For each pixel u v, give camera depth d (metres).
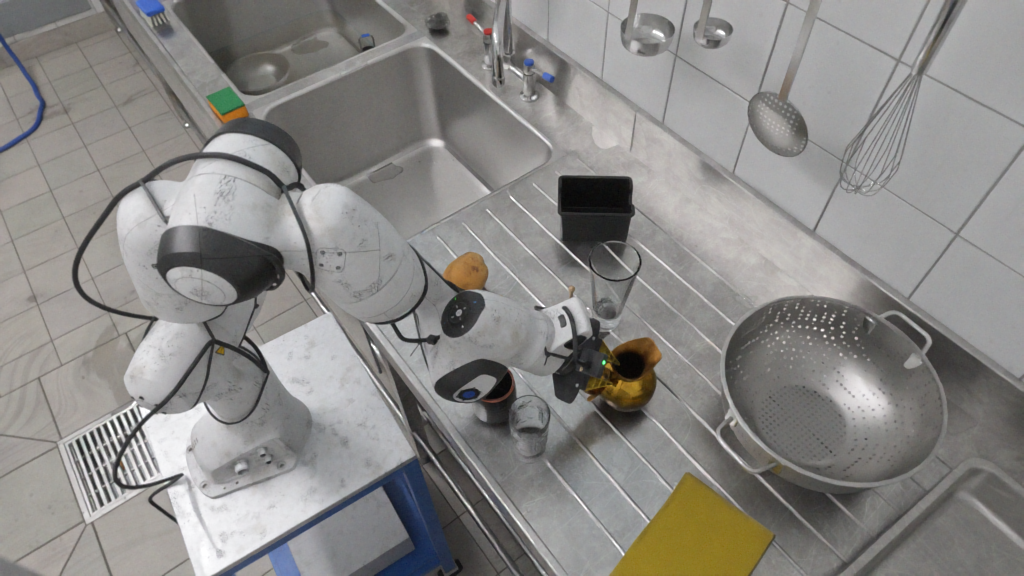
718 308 1.301
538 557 1.059
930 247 1.079
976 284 1.046
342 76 1.792
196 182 0.675
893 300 1.167
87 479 2.082
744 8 1.138
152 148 2.994
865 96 1.039
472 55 1.825
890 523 1.053
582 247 1.407
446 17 1.883
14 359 2.348
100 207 2.781
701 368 1.227
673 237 1.413
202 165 0.689
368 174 2.049
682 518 1.055
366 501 1.685
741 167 1.333
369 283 0.736
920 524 1.006
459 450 1.159
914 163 1.028
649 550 1.027
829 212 1.210
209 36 2.170
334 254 0.700
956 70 0.910
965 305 1.080
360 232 0.708
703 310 1.303
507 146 1.786
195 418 1.258
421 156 2.100
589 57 1.552
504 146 1.801
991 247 0.996
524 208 1.475
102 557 1.936
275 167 0.714
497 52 1.351
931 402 1.027
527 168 1.756
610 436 1.152
